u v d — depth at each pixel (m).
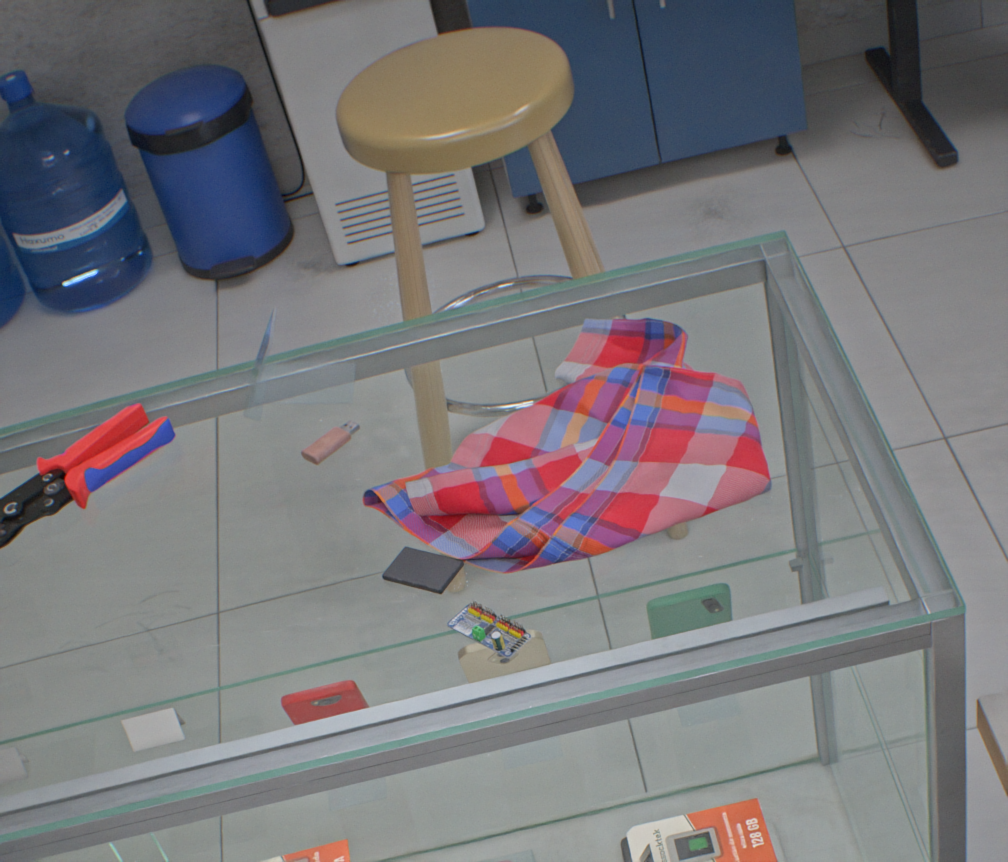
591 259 2.313
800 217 3.172
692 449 1.244
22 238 3.322
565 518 1.226
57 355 3.371
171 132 3.158
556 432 1.292
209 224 3.335
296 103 3.076
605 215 3.309
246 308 3.338
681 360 1.303
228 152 3.244
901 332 2.874
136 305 3.438
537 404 1.306
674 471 1.232
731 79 3.144
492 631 1.184
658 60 3.097
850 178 3.233
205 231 3.349
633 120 3.183
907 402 2.745
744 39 3.087
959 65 3.460
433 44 2.292
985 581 2.443
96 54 3.340
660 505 1.213
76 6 3.259
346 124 2.199
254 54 3.393
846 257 3.055
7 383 3.340
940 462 2.634
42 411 3.242
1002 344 2.801
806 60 3.563
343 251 3.320
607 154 3.229
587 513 1.220
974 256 2.985
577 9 3.003
